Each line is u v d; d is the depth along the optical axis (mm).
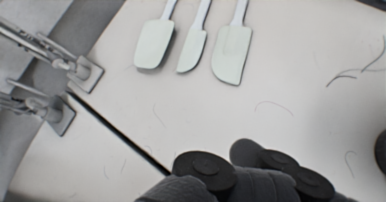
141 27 374
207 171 69
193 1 359
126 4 407
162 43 330
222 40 308
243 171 74
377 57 244
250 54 296
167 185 60
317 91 255
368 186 206
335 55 261
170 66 329
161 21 342
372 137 220
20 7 275
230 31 306
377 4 263
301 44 279
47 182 329
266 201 66
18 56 303
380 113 224
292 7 301
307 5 295
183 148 281
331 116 241
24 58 313
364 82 240
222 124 276
